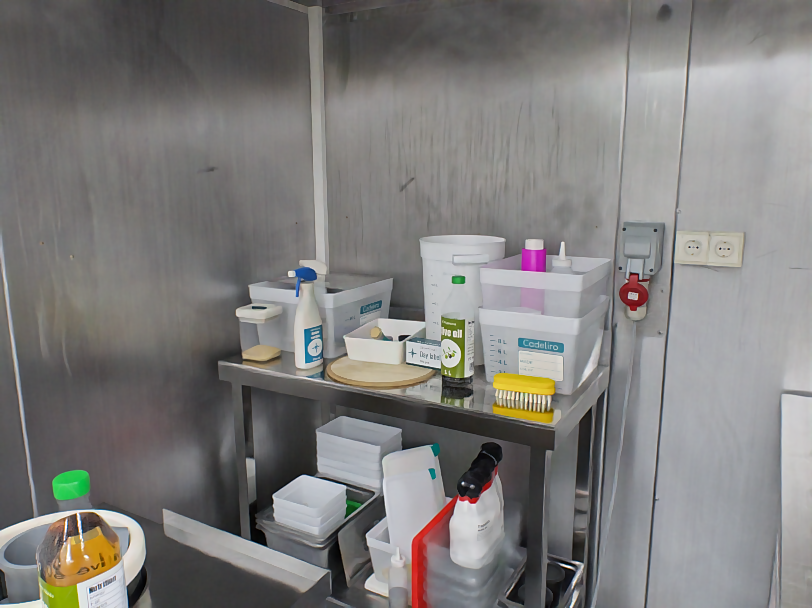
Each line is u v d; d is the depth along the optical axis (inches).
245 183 77.03
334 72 84.54
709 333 67.17
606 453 75.11
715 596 71.64
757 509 67.84
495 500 69.00
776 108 60.76
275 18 78.78
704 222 65.57
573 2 68.18
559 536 79.97
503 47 72.77
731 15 61.26
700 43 62.96
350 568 75.51
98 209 60.71
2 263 53.60
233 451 79.63
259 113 77.93
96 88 59.38
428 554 68.28
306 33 84.02
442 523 70.68
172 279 69.00
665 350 69.70
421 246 71.63
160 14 64.55
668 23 64.09
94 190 60.17
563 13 68.88
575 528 74.61
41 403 57.69
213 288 74.21
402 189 82.46
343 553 74.51
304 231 87.55
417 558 66.15
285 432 88.13
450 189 79.14
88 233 60.05
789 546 37.89
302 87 84.36
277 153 81.38
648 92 66.11
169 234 68.11
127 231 63.65
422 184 80.96
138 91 63.23
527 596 60.08
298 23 82.49
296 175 84.99
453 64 76.10
